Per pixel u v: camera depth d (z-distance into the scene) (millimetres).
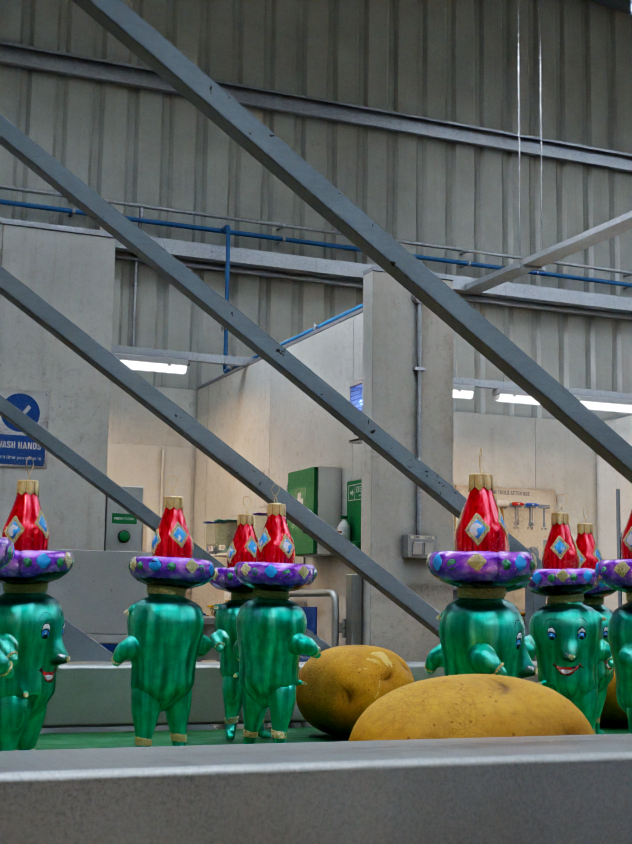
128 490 5190
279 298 9355
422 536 5615
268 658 848
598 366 10367
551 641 895
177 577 805
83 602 3139
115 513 5157
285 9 9668
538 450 9978
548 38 10579
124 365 2241
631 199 10704
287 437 7356
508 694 518
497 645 640
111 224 3074
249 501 7851
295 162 2410
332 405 3240
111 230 3090
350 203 2445
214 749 421
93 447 5156
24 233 5156
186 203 9166
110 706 1019
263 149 2388
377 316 5726
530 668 656
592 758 428
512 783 415
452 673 650
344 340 6721
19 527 725
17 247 5138
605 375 10383
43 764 375
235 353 9175
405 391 5734
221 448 2291
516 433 9921
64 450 2970
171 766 376
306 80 9666
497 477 9807
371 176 9776
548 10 10615
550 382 2569
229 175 9346
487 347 2527
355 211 2447
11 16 8839
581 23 10765
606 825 427
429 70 10095
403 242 9661
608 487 10002
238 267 9255
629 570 706
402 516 5651
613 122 10759
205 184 9250
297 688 998
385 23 9992
